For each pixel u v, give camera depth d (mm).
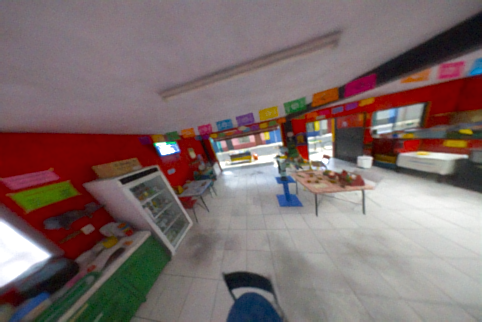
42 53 394
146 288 1182
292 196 2405
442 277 935
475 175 1627
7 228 883
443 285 894
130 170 1436
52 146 1144
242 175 4352
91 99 721
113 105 852
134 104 901
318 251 1298
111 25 352
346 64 923
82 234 1178
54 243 1027
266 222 1860
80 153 1319
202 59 565
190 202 2380
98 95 693
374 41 691
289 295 1001
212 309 1007
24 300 843
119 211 1337
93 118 1015
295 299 971
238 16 397
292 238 1508
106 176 1285
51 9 293
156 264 1337
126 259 1091
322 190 1574
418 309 812
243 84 922
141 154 2044
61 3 286
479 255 1020
